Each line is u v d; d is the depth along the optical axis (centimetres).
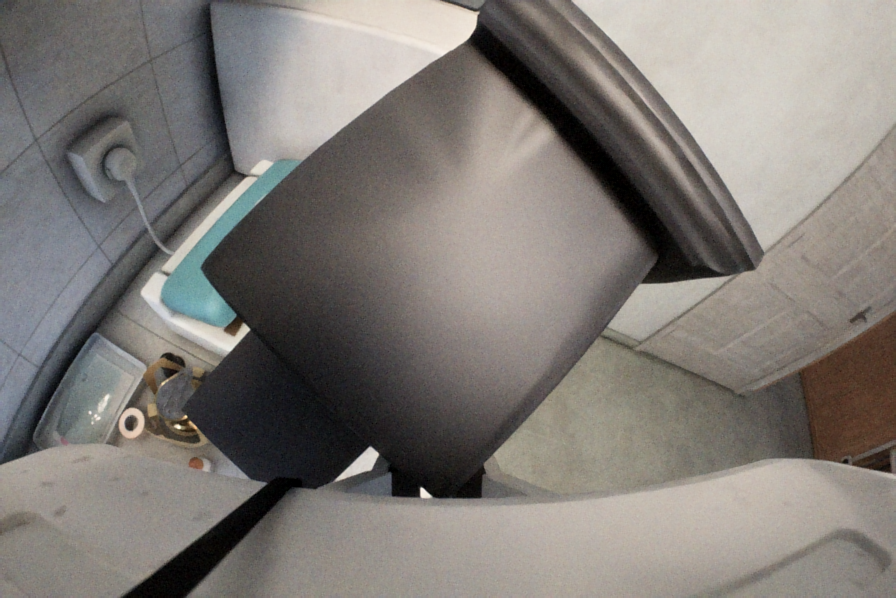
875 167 64.5
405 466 8.2
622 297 9.4
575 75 7.5
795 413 198.7
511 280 8.7
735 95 75.9
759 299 130.0
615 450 149.5
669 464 151.6
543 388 8.9
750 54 65.0
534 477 134.4
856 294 103.4
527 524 5.4
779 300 125.8
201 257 37.2
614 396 165.7
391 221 8.2
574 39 7.2
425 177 8.4
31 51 15.6
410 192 8.3
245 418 16.2
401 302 8.2
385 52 38.1
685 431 164.8
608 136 8.1
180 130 46.0
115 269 42.1
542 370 8.8
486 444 8.5
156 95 37.8
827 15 43.5
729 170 94.2
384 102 8.3
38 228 26.5
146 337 43.2
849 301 108.2
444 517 5.7
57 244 30.3
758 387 179.9
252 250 7.6
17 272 24.5
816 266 105.6
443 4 51.1
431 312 8.4
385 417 8.1
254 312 7.6
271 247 7.7
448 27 42.8
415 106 8.4
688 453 157.6
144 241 46.8
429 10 46.5
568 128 8.8
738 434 173.0
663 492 6.1
